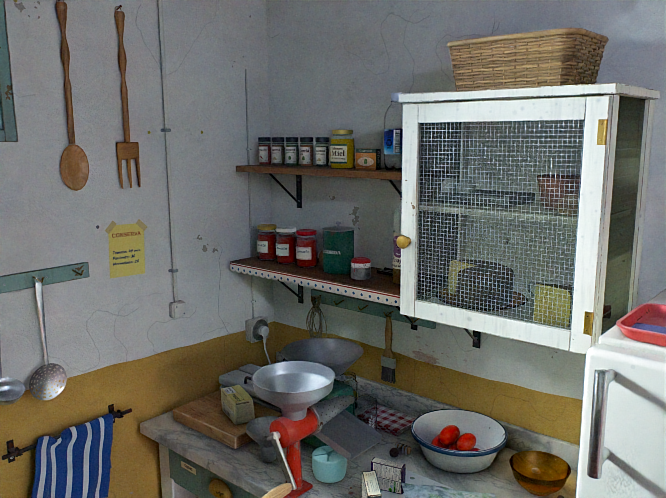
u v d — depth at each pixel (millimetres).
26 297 1691
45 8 1641
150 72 1896
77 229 1778
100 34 1763
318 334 2217
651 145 1465
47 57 1660
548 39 1323
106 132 1811
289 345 1913
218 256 2179
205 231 2124
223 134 2134
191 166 2049
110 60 1794
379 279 1885
